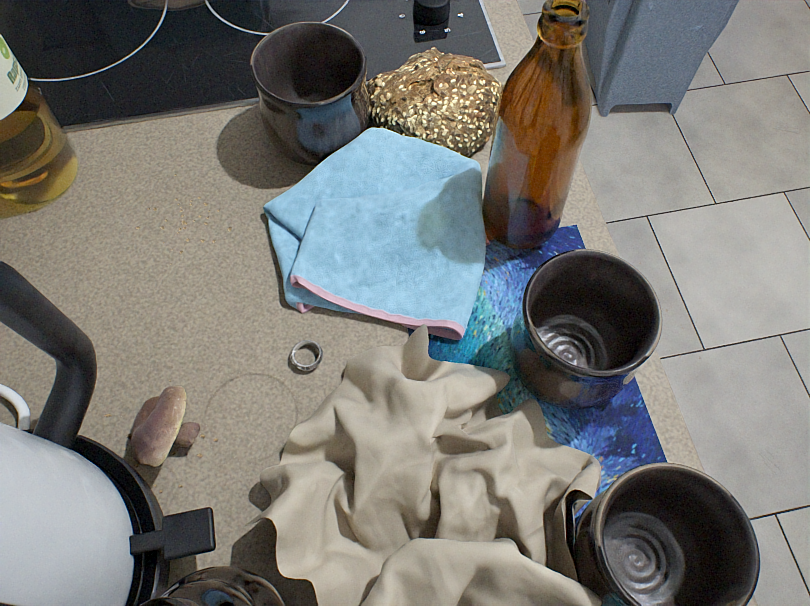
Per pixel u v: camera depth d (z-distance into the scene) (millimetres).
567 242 561
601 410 499
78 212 570
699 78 1865
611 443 488
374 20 664
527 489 430
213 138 605
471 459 436
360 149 559
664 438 493
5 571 306
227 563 452
